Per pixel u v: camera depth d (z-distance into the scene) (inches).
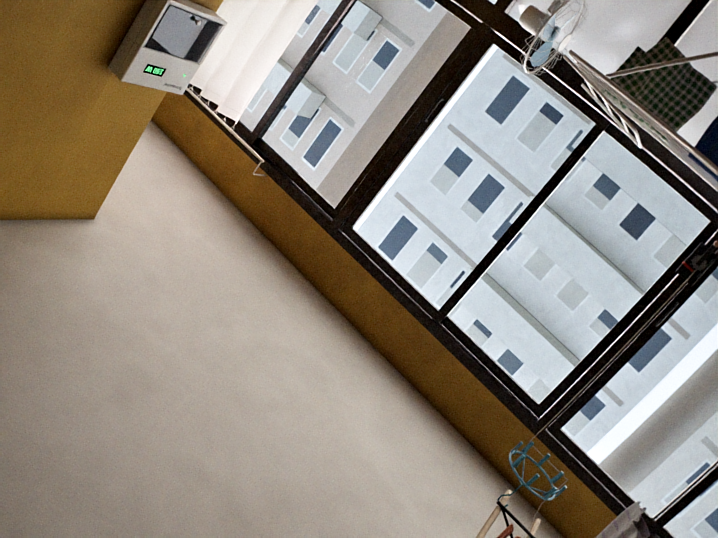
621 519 71.89
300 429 91.03
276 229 134.05
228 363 92.80
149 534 61.50
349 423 99.93
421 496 95.96
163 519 64.08
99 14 72.98
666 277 103.55
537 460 113.60
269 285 119.52
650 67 79.46
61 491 58.88
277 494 77.64
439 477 103.31
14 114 74.09
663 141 94.39
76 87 78.51
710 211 99.64
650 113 79.25
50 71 73.66
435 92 117.13
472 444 118.83
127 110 88.34
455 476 106.57
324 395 101.87
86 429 66.94
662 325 103.12
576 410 110.39
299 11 123.47
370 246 125.52
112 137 89.97
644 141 101.50
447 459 109.44
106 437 67.88
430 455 107.09
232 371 91.89
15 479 56.55
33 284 79.15
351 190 127.90
